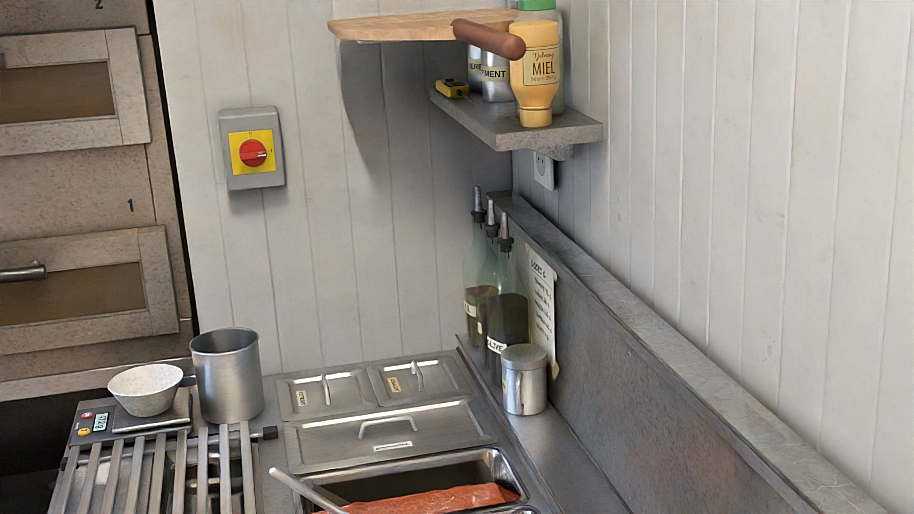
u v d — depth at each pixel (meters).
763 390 1.046
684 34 1.129
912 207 0.779
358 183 1.848
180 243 1.904
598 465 1.444
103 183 1.841
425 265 1.924
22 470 3.011
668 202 1.223
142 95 1.767
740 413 1.008
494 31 1.207
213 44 1.721
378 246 1.892
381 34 1.422
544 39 1.331
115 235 1.833
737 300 1.078
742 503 1.011
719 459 1.050
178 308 1.940
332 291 1.898
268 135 1.719
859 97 0.828
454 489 1.570
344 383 1.824
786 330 0.986
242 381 1.680
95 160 1.826
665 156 1.216
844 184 0.862
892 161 0.796
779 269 0.985
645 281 1.324
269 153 1.728
